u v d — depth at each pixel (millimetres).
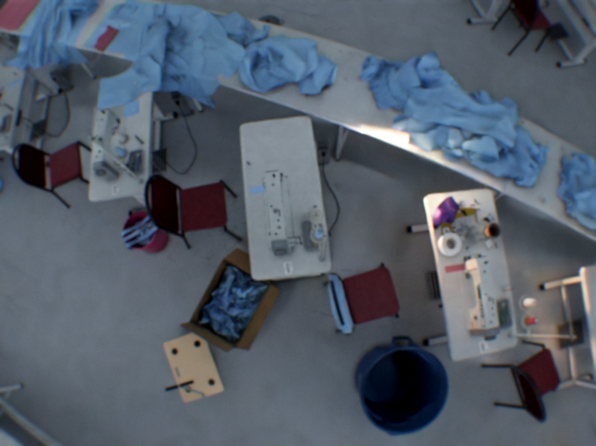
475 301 2445
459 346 2377
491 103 2634
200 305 2889
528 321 2047
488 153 2471
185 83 3104
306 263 2595
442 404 2275
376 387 3016
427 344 3060
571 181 2484
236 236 3291
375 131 2807
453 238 2514
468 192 2642
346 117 2851
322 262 2590
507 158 2585
